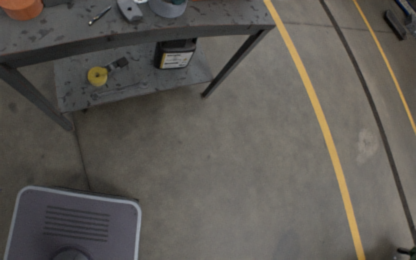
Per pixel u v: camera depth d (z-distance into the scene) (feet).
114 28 1.584
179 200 3.824
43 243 2.183
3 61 1.291
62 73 2.953
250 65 5.149
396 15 11.154
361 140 6.151
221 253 3.828
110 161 3.573
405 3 11.541
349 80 6.699
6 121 3.053
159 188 3.756
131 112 3.903
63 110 2.850
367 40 8.259
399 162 6.889
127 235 2.578
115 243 2.498
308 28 6.550
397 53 9.432
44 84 3.427
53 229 2.265
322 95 5.885
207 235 3.831
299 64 5.836
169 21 1.776
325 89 6.012
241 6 2.141
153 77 3.465
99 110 3.702
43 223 2.242
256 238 4.141
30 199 2.252
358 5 9.026
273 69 5.395
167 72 3.572
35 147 3.153
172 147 4.017
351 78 6.789
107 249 2.442
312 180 4.999
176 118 4.178
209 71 3.860
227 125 4.523
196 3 1.935
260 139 4.727
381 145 6.604
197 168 4.084
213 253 3.779
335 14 7.681
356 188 5.572
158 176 3.801
